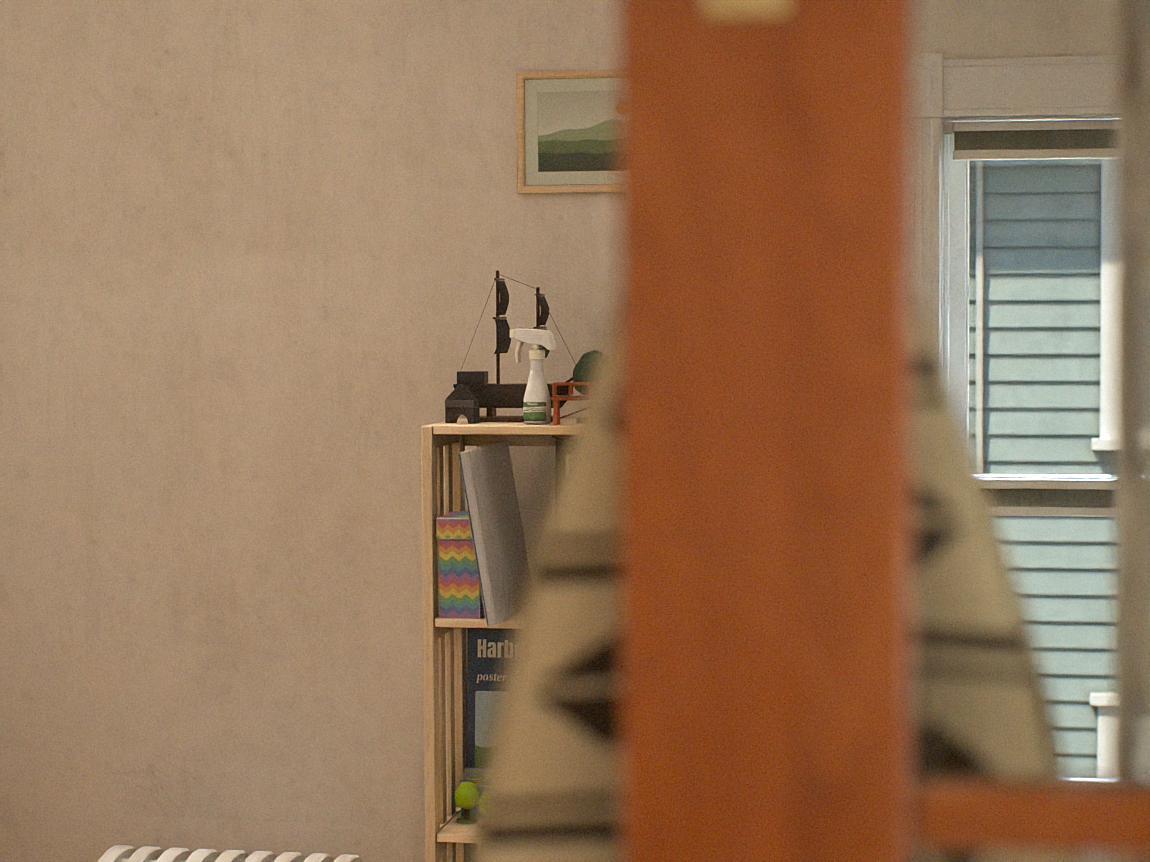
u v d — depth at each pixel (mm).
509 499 4860
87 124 5146
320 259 5067
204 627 5157
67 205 5163
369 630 5091
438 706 4739
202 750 5173
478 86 4986
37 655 5231
